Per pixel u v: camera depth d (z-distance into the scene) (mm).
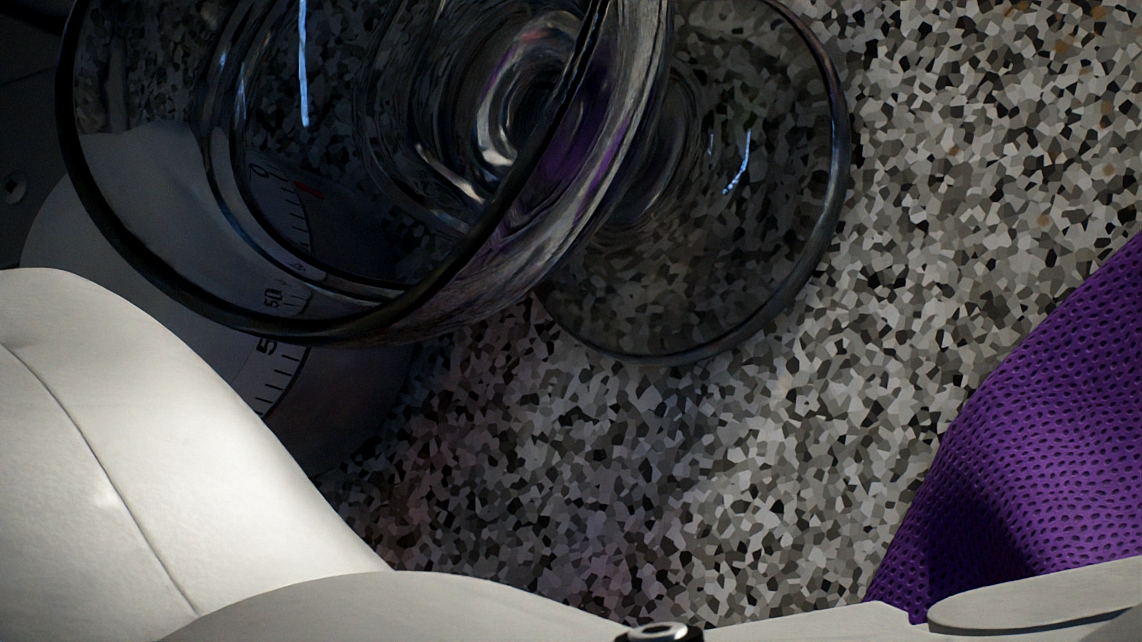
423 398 678
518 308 670
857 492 619
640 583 641
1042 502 585
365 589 200
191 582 218
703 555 634
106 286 648
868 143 633
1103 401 592
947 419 612
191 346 636
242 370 641
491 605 194
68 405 234
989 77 621
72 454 229
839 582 617
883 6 637
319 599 198
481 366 672
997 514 590
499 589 203
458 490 669
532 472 660
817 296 632
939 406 613
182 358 246
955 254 618
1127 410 589
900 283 623
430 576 205
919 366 617
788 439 629
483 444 668
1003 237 613
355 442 678
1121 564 253
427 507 672
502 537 661
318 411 663
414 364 681
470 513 666
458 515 668
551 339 664
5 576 218
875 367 622
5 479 226
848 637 243
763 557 627
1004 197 615
